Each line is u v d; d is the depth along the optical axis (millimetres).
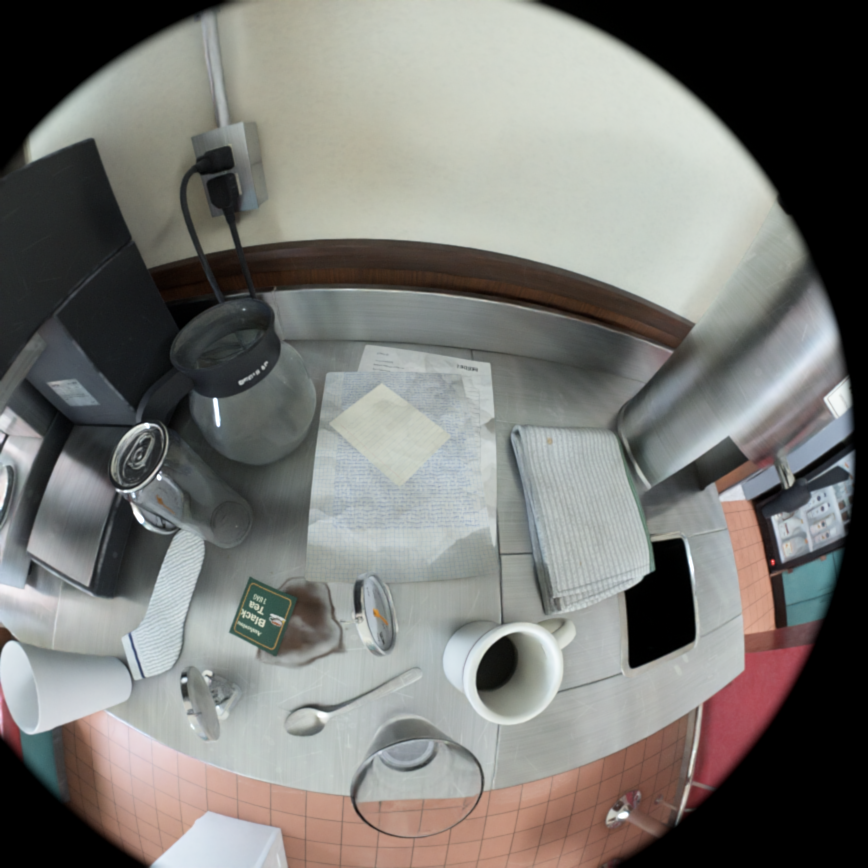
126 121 127
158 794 492
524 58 102
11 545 203
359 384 418
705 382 212
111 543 251
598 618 259
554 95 133
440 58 123
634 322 386
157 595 259
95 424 323
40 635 194
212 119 171
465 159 233
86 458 290
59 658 126
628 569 268
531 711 152
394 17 80
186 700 154
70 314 168
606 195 223
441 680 238
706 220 175
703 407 220
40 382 226
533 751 187
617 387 446
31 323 125
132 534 296
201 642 244
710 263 228
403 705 225
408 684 236
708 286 263
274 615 264
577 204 249
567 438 350
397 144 225
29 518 247
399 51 120
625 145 152
